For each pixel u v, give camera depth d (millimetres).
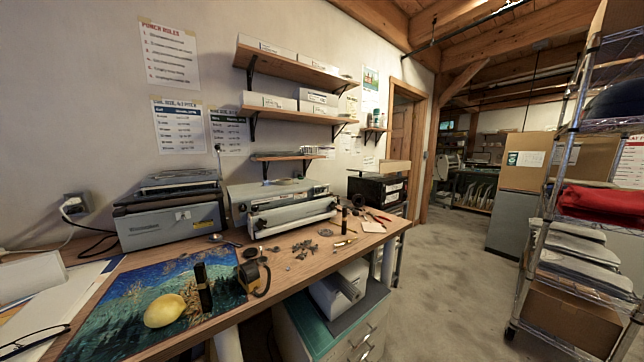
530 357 895
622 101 645
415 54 1814
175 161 811
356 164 1598
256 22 915
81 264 493
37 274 381
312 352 565
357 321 674
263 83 996
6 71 499
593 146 1252
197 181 747
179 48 747
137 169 733
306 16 1078
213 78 846
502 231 1776
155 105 733
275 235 698
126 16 634
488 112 4286
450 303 1269
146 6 662
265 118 1023
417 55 1841
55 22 539
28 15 505
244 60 824
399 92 1948
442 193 3828
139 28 661
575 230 1209
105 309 348
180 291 405
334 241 649
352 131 1498
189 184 699
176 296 336
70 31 561
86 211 629
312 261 530
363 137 1596
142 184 646
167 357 286
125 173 711
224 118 906
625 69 821
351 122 1209
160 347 282
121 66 652
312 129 1251
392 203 1113
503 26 1677
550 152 1440
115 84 650
